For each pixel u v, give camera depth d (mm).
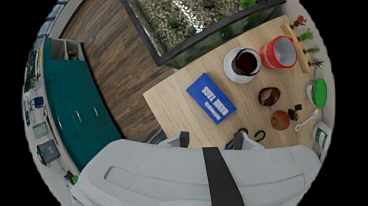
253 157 78
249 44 308
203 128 391
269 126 333
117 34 1387
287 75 290
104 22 1409
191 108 389
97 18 1431
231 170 70
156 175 72
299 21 162
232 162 77
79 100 1195
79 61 1378
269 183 53
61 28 1554
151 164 83
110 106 1612
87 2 1444
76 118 1071
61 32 1654
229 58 323
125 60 1419
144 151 98
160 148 102
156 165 82
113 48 1437
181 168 78
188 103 388
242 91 339
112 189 57
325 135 174
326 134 168
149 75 1373
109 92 1573
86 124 1161
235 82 340
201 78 315
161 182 69
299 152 65
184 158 88
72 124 996
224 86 351
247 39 306
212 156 82
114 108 1597
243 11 220
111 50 1450
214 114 324
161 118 422
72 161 793
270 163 67
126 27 1337
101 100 1520
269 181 53
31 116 651
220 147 387
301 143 302
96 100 1440
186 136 137
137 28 292
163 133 549
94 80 1612
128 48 1381
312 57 237
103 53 1494
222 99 311
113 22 1371
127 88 1481
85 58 1577
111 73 1510
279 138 328
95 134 1212
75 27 1602
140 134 1558
